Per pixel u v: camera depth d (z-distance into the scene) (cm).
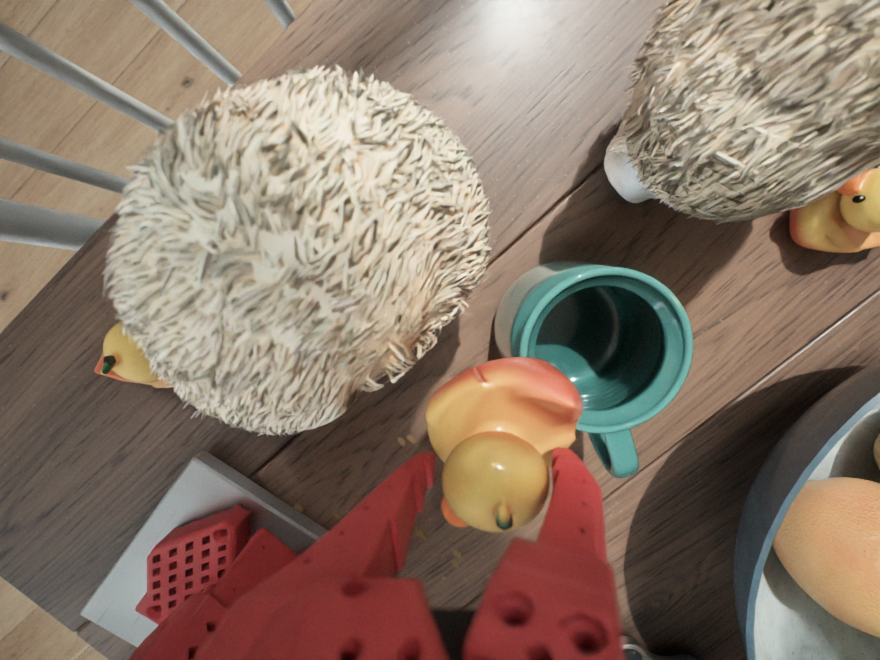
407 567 25.2
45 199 91.6
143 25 85.2
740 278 22.0
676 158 12.0
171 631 13.8
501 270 21.8
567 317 21.5
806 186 11.3
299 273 8.5
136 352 18.0
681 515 24.6
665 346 16.0
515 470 10.7
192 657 13.8
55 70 21.7
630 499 24.4
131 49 86.0
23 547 24.8
